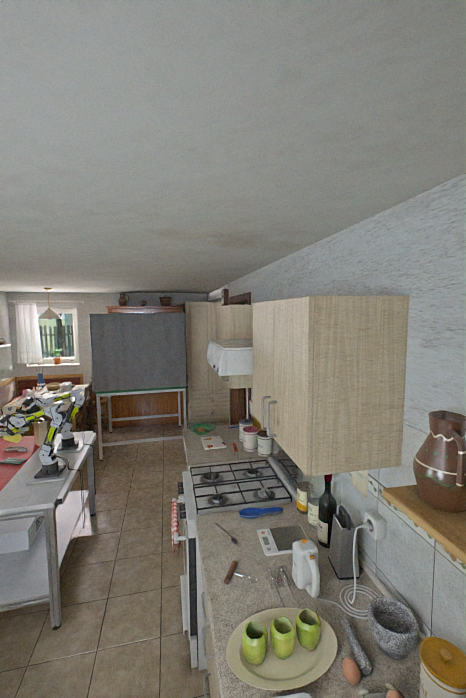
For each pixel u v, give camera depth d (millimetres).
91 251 1780
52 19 381
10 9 369
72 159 718
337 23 387
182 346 4192
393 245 1058
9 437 2269
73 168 762
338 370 971
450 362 861
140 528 2844
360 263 1237
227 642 984
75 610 2077
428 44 419
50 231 1345
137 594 2184
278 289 2128
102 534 2771
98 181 837
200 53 428
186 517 1724
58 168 762
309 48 422
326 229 1335
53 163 737
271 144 657
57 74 466
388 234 1080
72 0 358
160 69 456
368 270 1190
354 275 1277
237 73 464
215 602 1117
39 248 1696
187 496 1803
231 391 3761
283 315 1134
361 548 1293
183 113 554
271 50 424
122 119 571
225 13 373
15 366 5223
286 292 1991
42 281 3447
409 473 1020
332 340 957
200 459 2188
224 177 814
